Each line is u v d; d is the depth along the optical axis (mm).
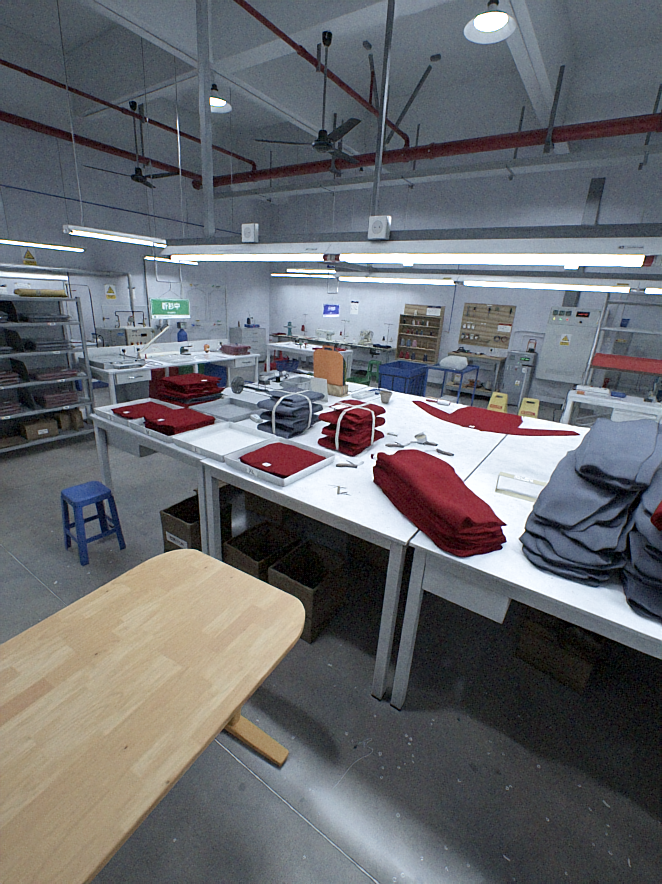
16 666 1174
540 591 1326
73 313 7111
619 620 1218
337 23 3590
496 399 5817
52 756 956
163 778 928
